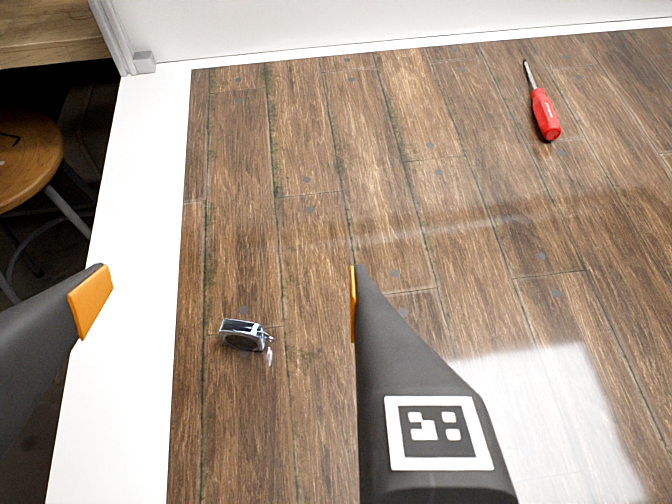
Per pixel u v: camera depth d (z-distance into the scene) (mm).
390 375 99
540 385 535
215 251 640
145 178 713
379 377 99
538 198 678
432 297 597
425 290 603
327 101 796
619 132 746
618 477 483
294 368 552
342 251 636
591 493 476
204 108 793
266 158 729
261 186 699
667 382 534
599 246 633
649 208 665
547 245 635
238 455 502
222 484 487
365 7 828
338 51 870
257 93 810
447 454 80
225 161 728
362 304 131
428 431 85
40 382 124
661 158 715
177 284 615
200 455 503
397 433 84
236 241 648
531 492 478
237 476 491
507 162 716
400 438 83
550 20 891
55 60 881
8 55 861
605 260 621
